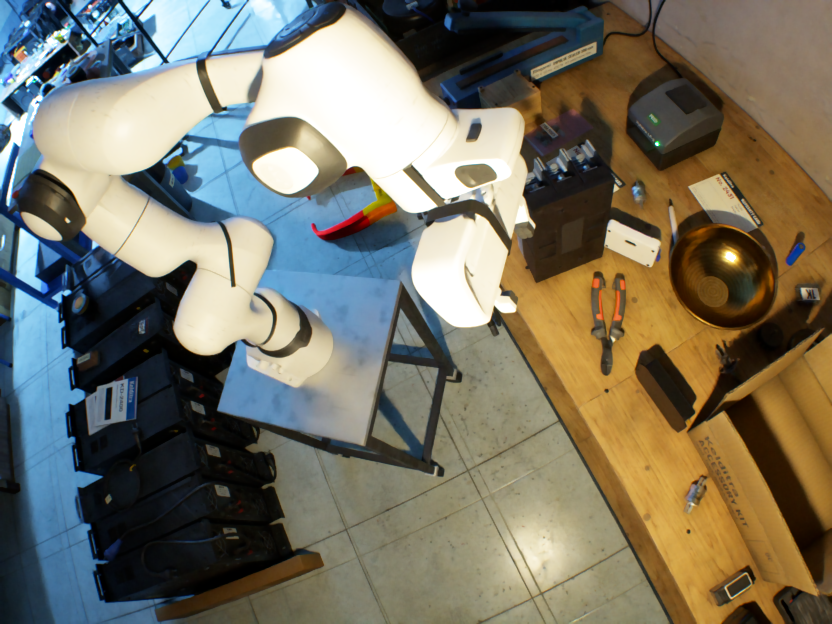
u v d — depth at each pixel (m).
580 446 1.441
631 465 0.805
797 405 0.749
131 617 1.729
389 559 1.631
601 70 1.177
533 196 0.770
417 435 1.792
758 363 0.809
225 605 1.679
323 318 1.143
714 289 0.886
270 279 1.227
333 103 0.333
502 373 1.808
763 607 0.636
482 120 0.378
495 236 0.455
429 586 1.561
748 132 1.002
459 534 1.613
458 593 1.529
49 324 2.567
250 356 1.143
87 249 2.408
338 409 1.045
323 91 0.326
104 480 1.484
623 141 1.073
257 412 1.088
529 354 1.597
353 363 1.079
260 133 0.375
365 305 1.130
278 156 0.378
